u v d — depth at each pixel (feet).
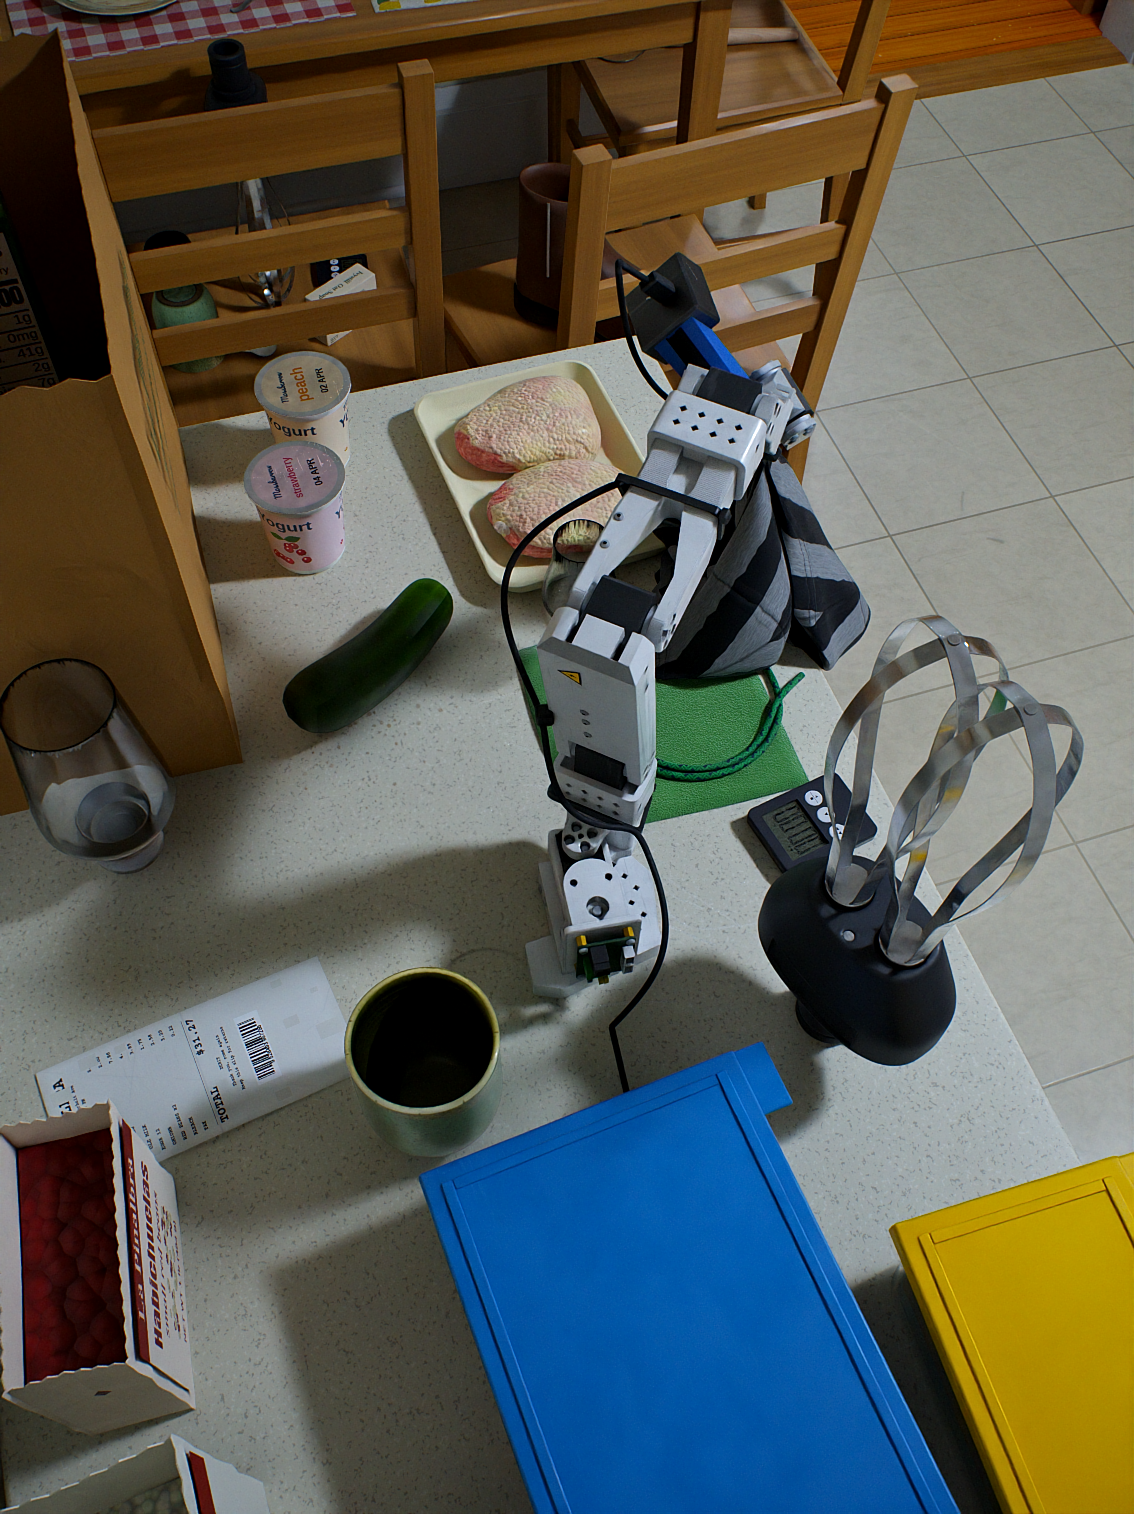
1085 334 8.267
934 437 7.744
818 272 8.033
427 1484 2.203
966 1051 2.633
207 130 4.323
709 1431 2.022
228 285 6.030
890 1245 2.430
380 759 2.956
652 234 6.317
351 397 3.562
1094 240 8.769
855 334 8.203
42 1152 2.114
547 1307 2.110
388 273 6.108
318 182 8.556
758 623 2.974
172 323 5.504
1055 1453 2.020
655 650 2.151
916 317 8.305
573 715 2.301
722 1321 2.106
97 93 5.356
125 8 5.298
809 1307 2.121
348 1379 2.284
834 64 9.784
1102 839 6.333
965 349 8.160
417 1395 2.274
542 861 2.831
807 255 4.945
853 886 2.321
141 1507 1.817
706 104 6.254
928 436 7.747
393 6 5.479
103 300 2.132
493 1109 2.403
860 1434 2.026
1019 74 9.754
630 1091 2.302
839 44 9.928
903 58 9.853
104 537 2.296
